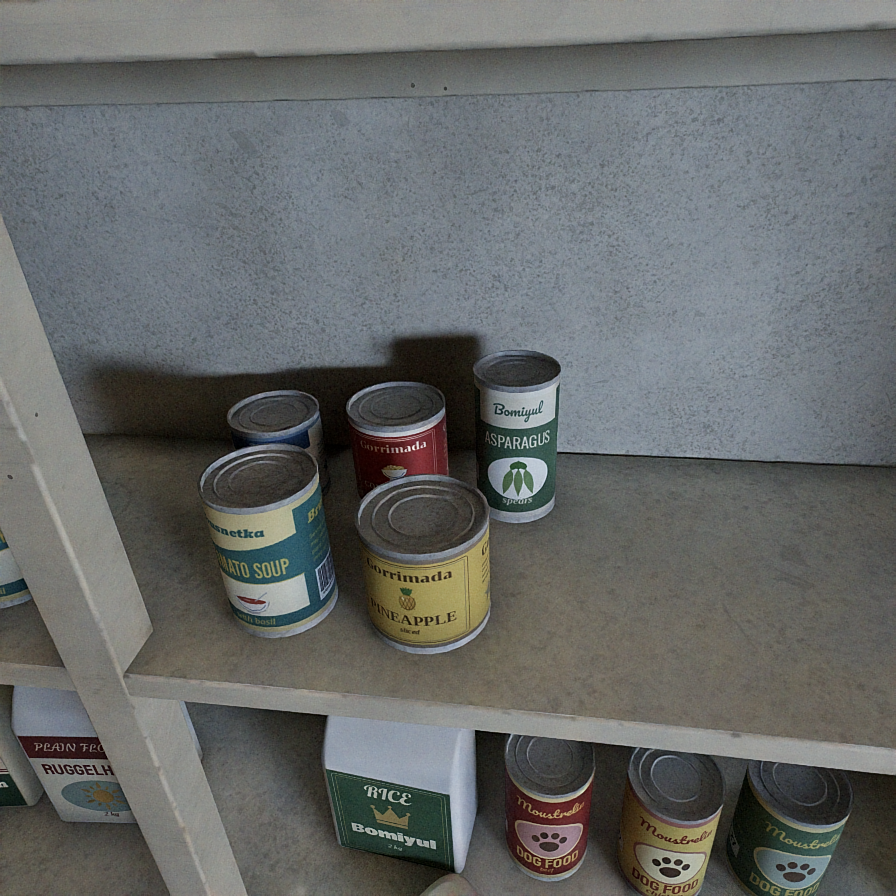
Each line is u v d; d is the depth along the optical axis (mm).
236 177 582
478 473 584
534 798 658
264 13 249
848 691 429
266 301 637
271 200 588
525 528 575
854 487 605
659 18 233
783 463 642
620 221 556
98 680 467
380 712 444
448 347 634
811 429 625
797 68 469
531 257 581
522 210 563
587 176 542
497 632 480
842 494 597
